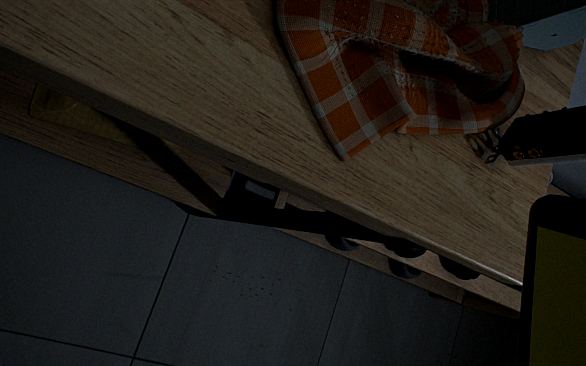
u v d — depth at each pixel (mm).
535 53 444
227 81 300
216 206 947
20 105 790
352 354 1335
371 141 346
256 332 1195
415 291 1446
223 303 1154
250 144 308
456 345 1524
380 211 358
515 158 384
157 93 280
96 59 264
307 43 315
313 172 330
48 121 809
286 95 320
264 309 1206
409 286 1435
